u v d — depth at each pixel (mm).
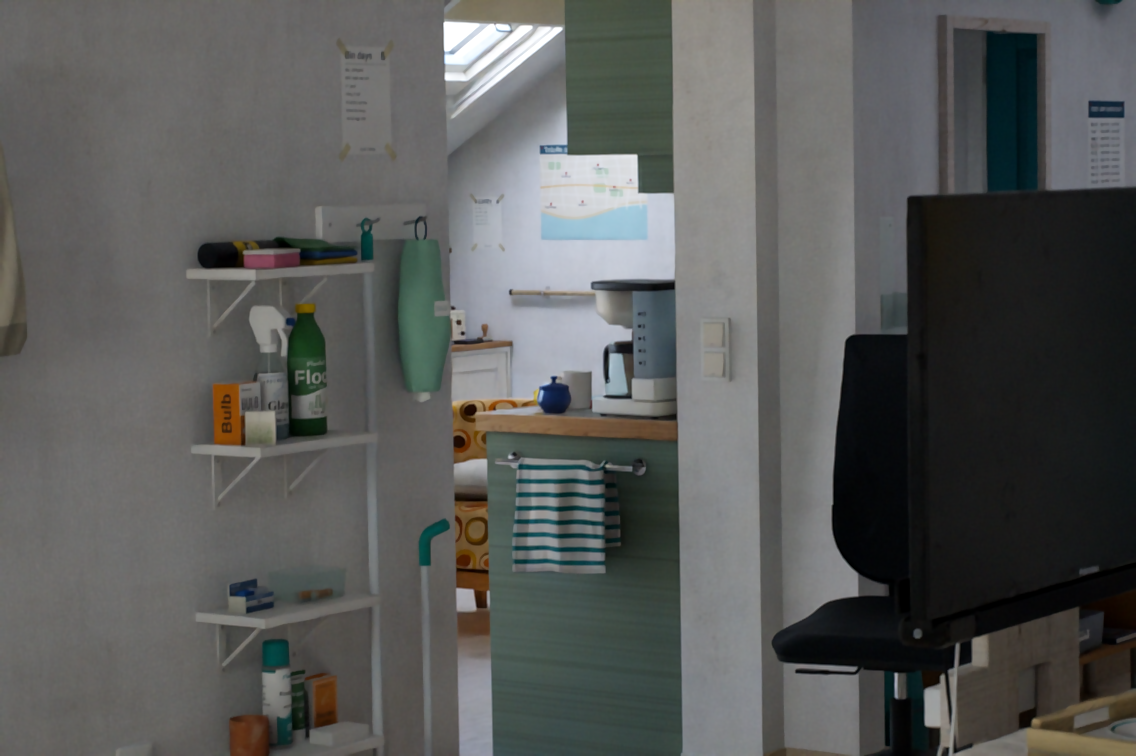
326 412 5384
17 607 4909
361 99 5602
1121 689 8221
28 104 4895
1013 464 4257
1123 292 4546
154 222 5150
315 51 5490
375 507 5598
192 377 5241
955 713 4312
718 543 6908
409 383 5674
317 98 5498
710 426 6897
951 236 4081
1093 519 4482
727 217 6827
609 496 7081
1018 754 4014
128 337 5105
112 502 5085
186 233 5217
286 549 5465
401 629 5753
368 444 5588
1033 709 7945
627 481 7065
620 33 6989
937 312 4055
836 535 6656
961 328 4114
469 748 7545
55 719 4989
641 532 7051
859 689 6824
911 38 7358
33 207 4911
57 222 4958
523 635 7289
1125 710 4152
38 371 4932
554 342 11507
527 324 11581
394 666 5738
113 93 5057
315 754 5292
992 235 4182
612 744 7149
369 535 5604
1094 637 7821
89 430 5034
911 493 4051
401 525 5743
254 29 5349
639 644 7079
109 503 5079
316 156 5501
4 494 4877
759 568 6844
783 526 6914
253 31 5347
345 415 5593
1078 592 4451
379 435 5679
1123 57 8375
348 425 5601
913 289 4026
